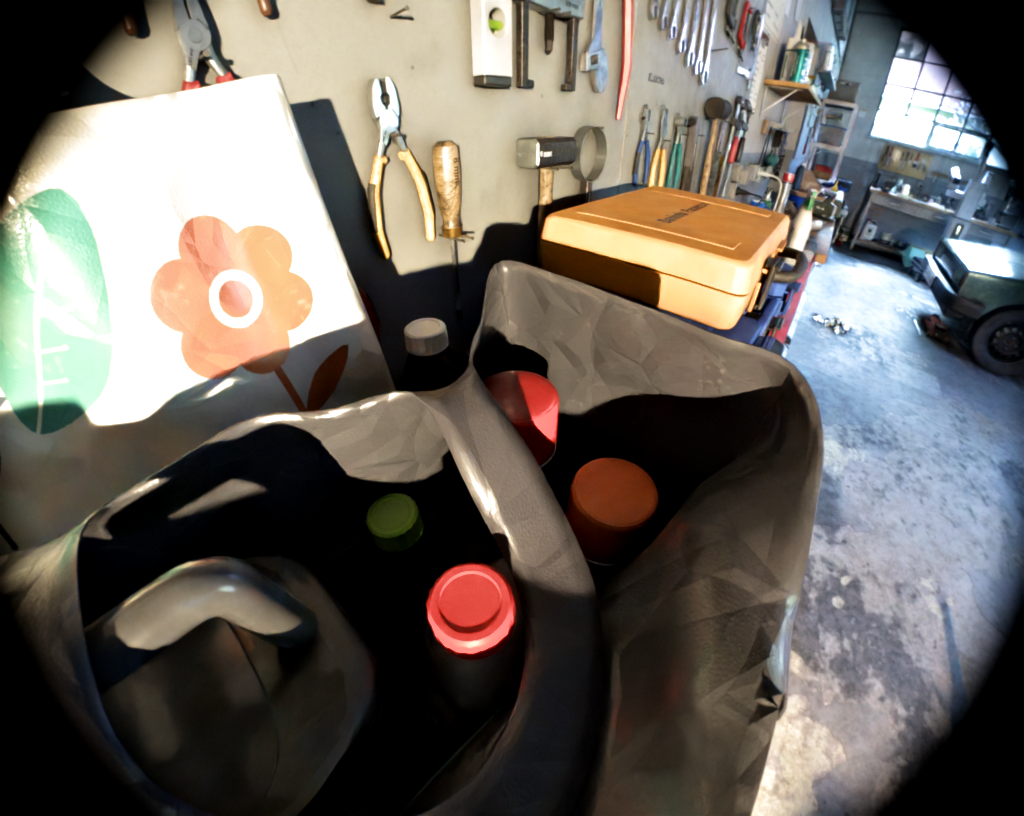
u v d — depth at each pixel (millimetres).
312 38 264
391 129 348
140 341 169
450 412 195
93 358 159
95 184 134
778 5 1167
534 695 147
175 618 96
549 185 549
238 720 118
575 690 153
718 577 154
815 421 169
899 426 1891
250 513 197
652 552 194
